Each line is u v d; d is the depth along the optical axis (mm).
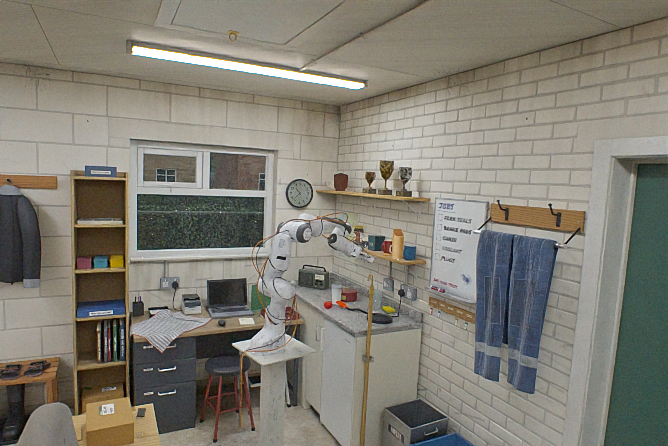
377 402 2881
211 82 3287
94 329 3299
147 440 2055
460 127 2671
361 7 1752
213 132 3566
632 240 1939
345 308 3243
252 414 3368
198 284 3646
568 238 2036
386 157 3388
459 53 2288
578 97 1986
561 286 2068
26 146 2992
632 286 1939
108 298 3321
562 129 2059
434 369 2894
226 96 3583
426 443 2547
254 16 1868
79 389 3208
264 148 3778
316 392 3291
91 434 1933
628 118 1787
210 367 3032
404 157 3181
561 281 2068
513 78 2313
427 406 2861
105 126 3203
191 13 1859
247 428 3173
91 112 3151
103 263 3073
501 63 2382
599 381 1985
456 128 2701
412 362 2981
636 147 1747
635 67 1759
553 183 2108
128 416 2066
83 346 3276
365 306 3321
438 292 2739
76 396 3024
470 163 2598
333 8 1756
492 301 2217
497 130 2415
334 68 2721
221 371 2988
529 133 2227
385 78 2916
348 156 3926
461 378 2667
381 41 2162
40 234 3087
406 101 3156
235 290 3656
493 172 2442
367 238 3498
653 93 1703
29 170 3016
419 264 3031
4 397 3088
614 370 2008
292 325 3723
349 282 3858
